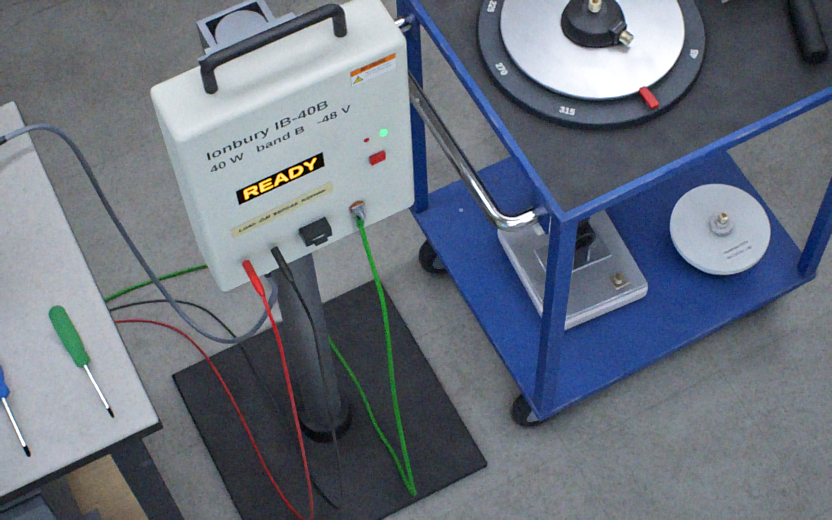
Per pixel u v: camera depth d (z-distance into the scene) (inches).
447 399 95.74
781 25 73.84
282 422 95.32
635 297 91.65
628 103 70.89
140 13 113.57
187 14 113.30
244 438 94.84
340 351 97.75
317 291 79.38
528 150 70.44
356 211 63.71
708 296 92.49
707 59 72.85
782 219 102.18
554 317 77.42
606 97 70.47
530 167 69.97
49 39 112.69
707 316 91.78
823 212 86.45
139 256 78.04
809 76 72.16
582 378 89.98
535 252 92.45
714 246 90.59
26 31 113.22
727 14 74.28
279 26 53.81
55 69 111.15
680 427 94.63
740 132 70.60
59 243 66.51
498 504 92.49
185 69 110.58
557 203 68.92
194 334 99.28
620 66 71.35
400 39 55.70
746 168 104.40
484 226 95.63
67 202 104.99
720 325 91.59
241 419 95.44
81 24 113.30
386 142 60.96
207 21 60.12
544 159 70.15
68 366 63.36
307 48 55.56
